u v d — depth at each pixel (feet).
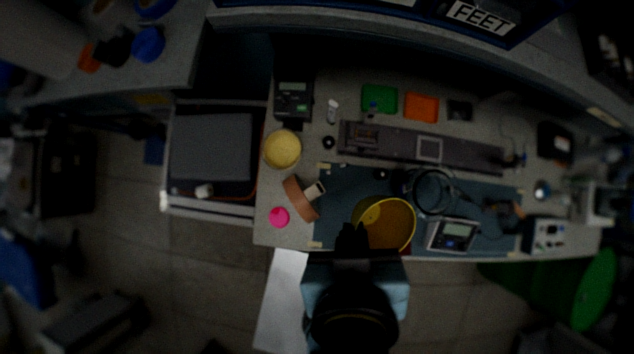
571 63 0.557
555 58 0.560
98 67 0.958
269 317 2.171
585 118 1.681
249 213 2.818
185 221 5.008
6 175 2.262
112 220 5.027
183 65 0.961
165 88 1.002
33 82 0.875
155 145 4.952
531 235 1.862
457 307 5.011
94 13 0.811
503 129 1.995
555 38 0.556
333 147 2.011
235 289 5.032
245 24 0.626
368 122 1.664
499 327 5.021
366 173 2.012
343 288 0.443
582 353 3.045
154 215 5.012
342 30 0.629
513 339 5.029
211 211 2.826
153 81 0.963
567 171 1.996
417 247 2.022
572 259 2.422
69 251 5.069
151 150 4.957
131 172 4.996
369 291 0.431
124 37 0.882
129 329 4.033
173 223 5.012
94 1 0.797
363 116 2.004
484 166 1.959
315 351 1.543
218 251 5.016
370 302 0.387
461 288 5.001
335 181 2.015
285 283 2.163
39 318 5.178
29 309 5.182
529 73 0.597
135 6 0.873
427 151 1.961
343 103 2.003
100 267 5.062
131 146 4.982
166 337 5.084
